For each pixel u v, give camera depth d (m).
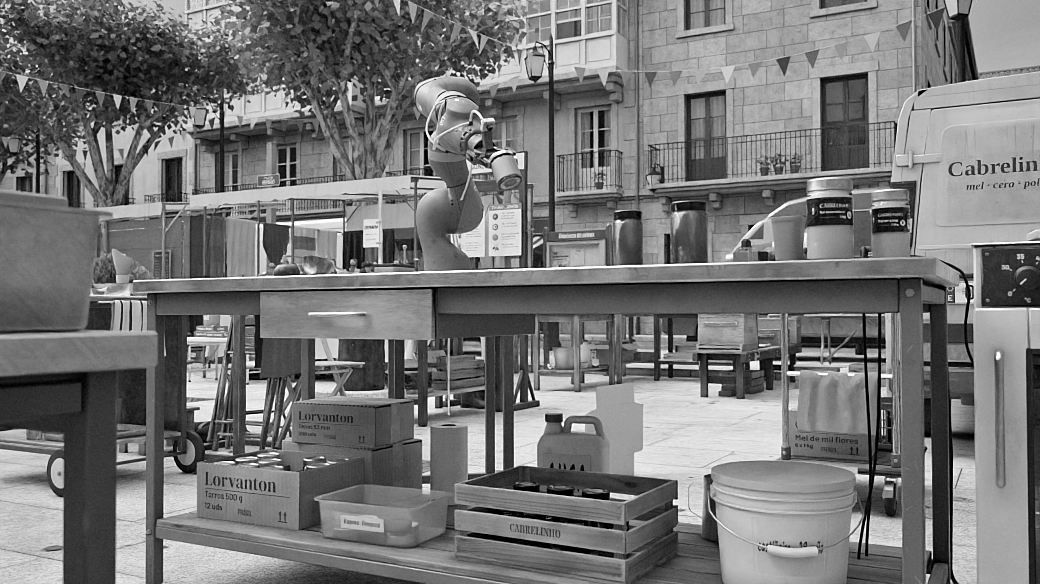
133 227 15.439
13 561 2.796
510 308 1.943
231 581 2.579
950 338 4.680
